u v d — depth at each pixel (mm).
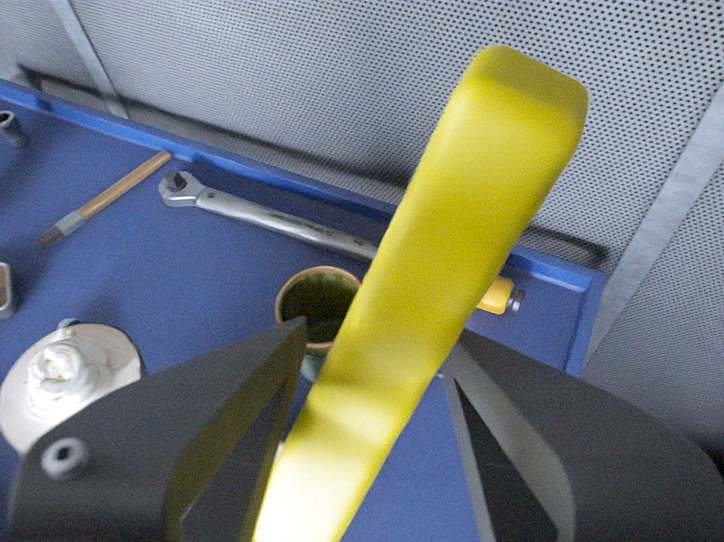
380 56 487
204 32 556
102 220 613
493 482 109
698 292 548
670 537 68
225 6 518
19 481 69
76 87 741
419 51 465
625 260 551
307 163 655
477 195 93
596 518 67
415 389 115
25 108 723
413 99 509
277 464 128
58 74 735
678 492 68
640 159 456
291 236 575
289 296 456
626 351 679
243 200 594
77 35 644
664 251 524
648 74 398
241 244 586
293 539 129
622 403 88
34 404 316
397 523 431
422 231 99
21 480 69
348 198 585
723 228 475
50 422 311
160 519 68
